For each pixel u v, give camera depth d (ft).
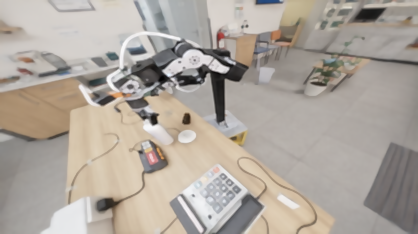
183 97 7.497
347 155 4.090
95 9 4.514
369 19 9.777
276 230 1.119
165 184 1.476
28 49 4.271
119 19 5.057
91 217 1.060
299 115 5.704
